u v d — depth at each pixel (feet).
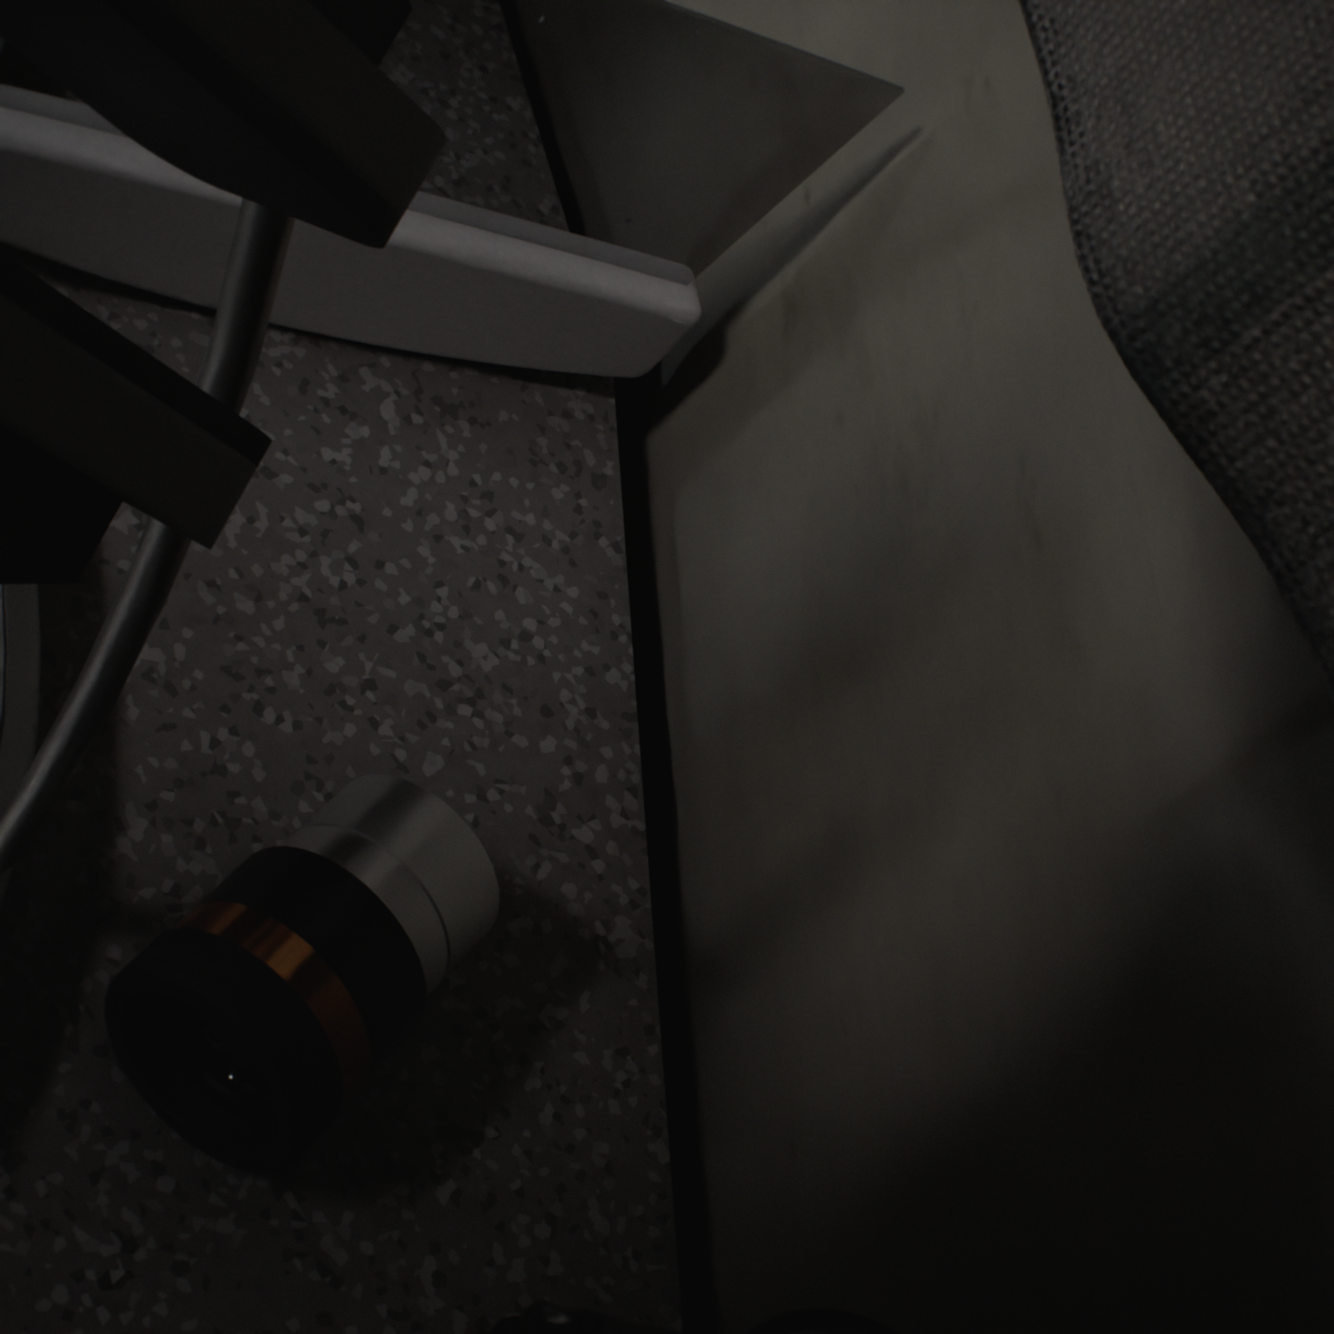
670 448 1.517
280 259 0.702
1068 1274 1.012
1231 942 0.973
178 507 0.375
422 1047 1.182
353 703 1.263
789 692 1.326
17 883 1.097
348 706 1.260
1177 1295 0.950
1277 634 0.989
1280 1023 0.936
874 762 1.237
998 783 1.139
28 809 0.977
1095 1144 1.018
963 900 1.143
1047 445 1.164
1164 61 0.660
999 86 1.270
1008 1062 1.084
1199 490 1.054
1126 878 1.041
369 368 1.387
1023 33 1.260
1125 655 1.076
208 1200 1.074
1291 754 0.966
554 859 1.288
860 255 1.362
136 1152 1.065
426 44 1.193
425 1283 1.116
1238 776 0.992
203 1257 1.058
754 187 1.350
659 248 1.389
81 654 1.180
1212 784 1.005
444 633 1.322
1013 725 1.139
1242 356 0.648
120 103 0.395
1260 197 0.622
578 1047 1.236
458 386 1.421
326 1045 1.022
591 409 1.476
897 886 1.194
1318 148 0.603
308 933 1.039
